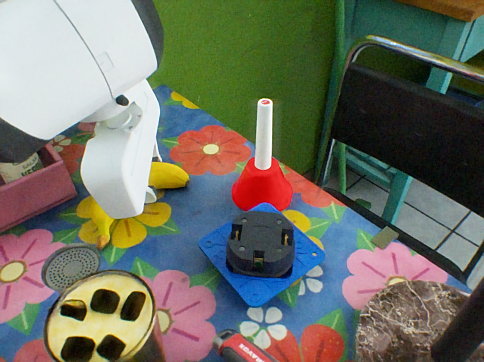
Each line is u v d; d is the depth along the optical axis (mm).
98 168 408
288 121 1306
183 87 926
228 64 989
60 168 498
